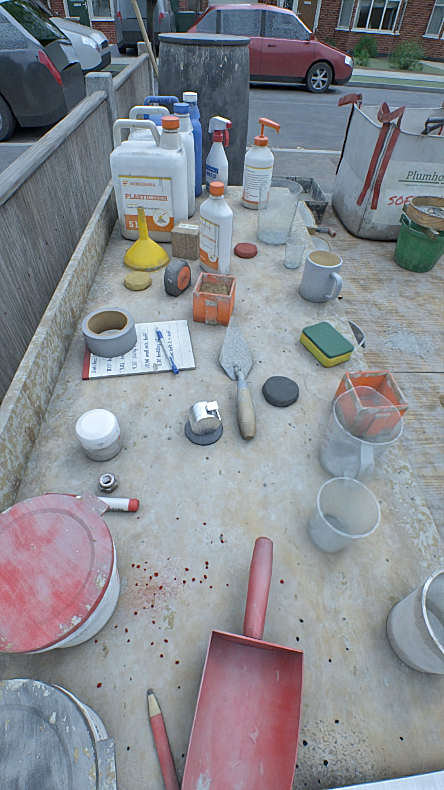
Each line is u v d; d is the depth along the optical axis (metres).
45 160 0.954
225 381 0.663
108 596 0.365
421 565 0.458
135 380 0.656
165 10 10.780
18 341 0.823
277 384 0.639
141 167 0.860
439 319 2.253
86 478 0.524
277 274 0.918
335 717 0.356
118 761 0.328
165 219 0.952
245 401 0.588
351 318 2.221
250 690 0.367
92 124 1.360
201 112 1.954
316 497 0.517
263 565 0.402
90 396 0.627
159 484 0.522
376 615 0.419
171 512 0.495
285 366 0.695
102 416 0.523
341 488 0.528
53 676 0.370
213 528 0.482
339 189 3.108
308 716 0.356
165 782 0.317
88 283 0.826
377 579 0.446
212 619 0.412
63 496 0.370
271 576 0.445
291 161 4.318
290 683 0.353
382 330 2.153
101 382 0.650
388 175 2.552
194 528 0.481
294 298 0.849
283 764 0.316
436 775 0.315
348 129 2.983
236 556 0.459
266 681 0.369
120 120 0.835
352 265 2.660
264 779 0.318
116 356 0.685
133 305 0.808
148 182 0.884
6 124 4.503
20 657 0.379
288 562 0.456
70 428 0.581
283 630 0.406
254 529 0.483
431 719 0.356
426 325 2.205
